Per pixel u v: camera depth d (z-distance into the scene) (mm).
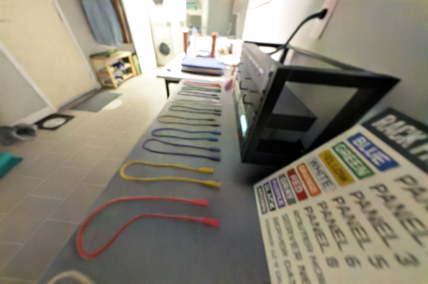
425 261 108
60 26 1881
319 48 421
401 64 228
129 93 2536
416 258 112
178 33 3947
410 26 222
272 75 227
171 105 614
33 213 968
